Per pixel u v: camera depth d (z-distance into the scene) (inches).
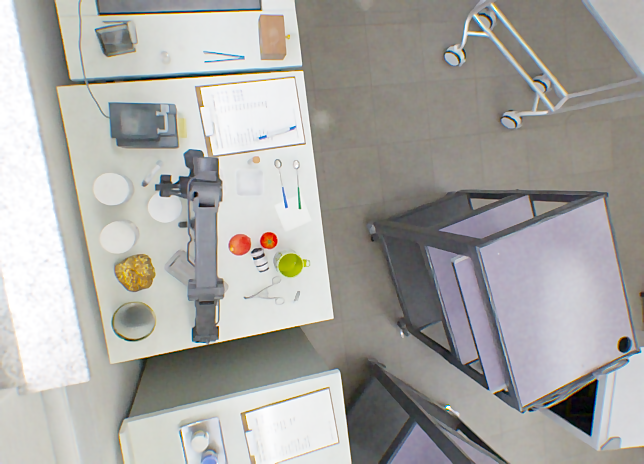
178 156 52.96
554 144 108.08
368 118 95.47
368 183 96.90
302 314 58.78
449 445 65.81
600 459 121.80
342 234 96.53
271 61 54.61
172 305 54.45
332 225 95.75
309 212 57.68
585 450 120.11
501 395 65.05
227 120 53.79
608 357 64.98
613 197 114.19
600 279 63.22
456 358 76.25
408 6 95.31
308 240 58.01
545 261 60.54
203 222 39.95
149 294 53.65
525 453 115.02
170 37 51.48
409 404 78.43
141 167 52.04
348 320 98.84
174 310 54.57
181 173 53.23
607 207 62.09
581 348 63.55
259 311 57.28
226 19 52.83
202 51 52.50
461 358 76.34
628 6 66.80
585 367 64.07
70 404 36.01
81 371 32.19
